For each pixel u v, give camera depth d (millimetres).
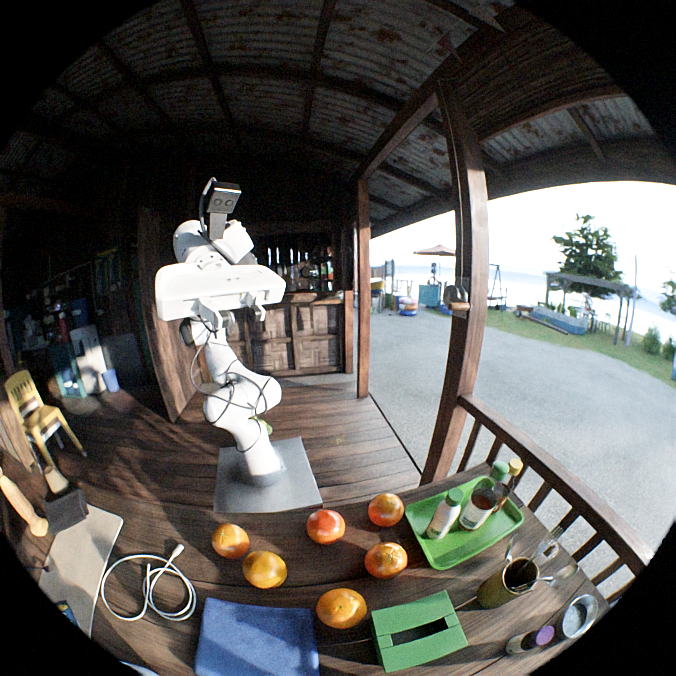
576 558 163
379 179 2136
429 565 289
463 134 532
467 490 455
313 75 719
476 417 723
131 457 1270
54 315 1830
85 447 1158
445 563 281
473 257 673
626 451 715
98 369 2102
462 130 526
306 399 2368
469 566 260
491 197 1347
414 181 1771
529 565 162
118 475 1047
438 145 1229
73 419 1445
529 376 2502
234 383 657
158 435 1611
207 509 1024
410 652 92
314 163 2095
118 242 1930
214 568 272
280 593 246
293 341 2784
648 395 1088
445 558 294
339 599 204
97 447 1225
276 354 2849
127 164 1604
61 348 1870
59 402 1639
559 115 352
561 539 510
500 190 1232
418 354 3569
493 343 3992
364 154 1632
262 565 255
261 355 2821
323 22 308
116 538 236
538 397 1981
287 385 2674
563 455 1104
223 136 1577
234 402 598
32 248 1286
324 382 2742
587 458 946
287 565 311
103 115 586
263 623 170
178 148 1738
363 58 579
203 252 310
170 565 241
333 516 377
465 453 795
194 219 2132
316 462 1506
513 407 1904
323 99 1016
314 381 2771
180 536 323
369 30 356
